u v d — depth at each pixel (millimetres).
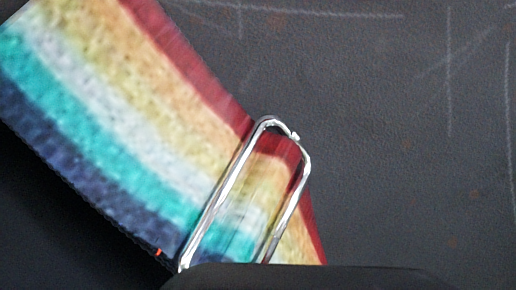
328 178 265
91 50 218
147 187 221
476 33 268
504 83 277
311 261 257
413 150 273
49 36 211
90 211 232
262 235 239
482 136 281
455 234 289
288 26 246
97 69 219
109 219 217
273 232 239
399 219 279
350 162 266
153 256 236
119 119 221
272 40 245
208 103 235
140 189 220
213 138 233
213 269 114
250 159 239
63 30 213
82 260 229
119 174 219
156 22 226
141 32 224
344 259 277
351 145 265
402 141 271
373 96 262
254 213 228
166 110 228
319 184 265
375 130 266
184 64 231
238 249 222
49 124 213
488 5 266
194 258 219
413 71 264
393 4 255
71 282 227
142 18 224
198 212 224
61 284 227
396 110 266
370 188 272
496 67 274
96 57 218
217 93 237
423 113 270
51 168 215
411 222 281
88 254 230
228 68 243
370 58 258
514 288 306
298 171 254
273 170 237
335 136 262
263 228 231
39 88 212
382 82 262
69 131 215
